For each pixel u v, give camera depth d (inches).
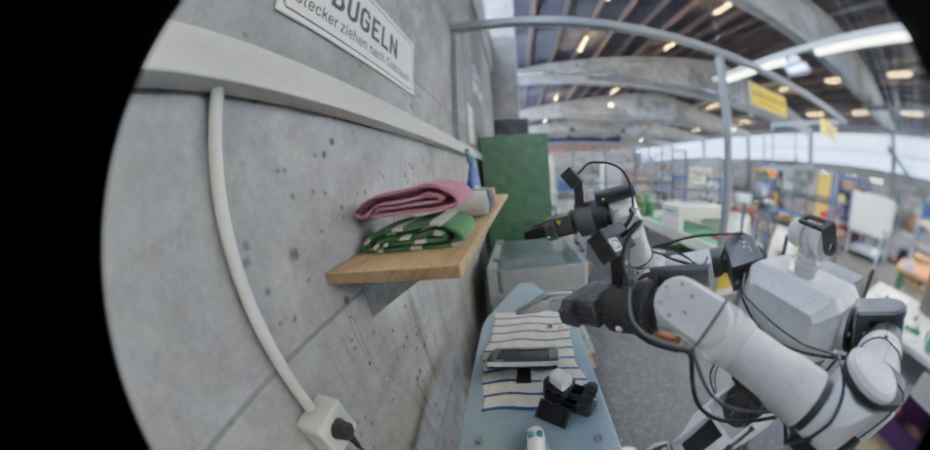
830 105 276.81
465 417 20.47
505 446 17.35
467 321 52.82
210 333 4.15
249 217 7.15
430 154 36.06
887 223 72.65
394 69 21.13
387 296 18.09
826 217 123.41
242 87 4.47
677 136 1101.82
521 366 24.71
